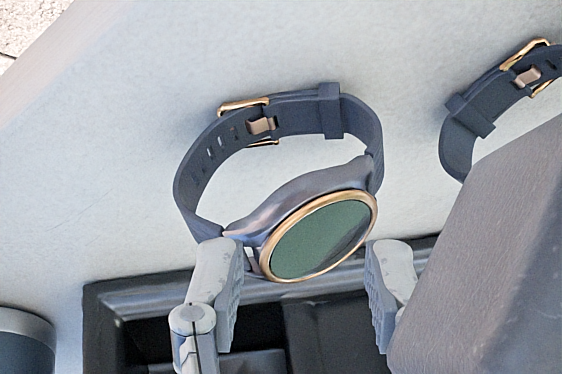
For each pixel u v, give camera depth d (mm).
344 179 213
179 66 236
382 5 226
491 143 298
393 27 235
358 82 255
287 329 344
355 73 251
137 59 230
